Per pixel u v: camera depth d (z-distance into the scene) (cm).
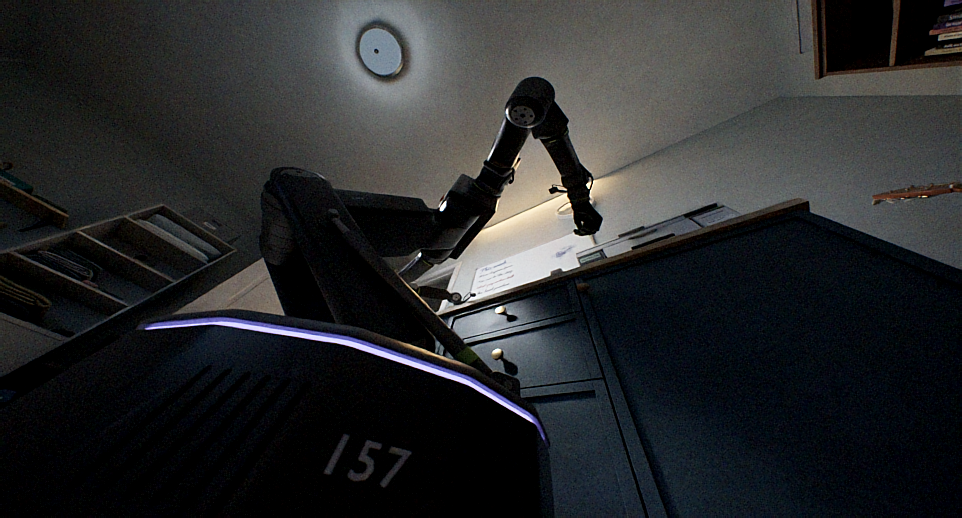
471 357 32.6
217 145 267.3
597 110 204.7
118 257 198.3
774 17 158.4
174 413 14.6
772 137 152.3
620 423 43.5
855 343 37.0
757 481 32.0
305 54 205.4
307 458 13.9
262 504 12.1
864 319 38.5
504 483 18.7
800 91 169.0
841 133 126.8
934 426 28.7
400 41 190.4
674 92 191.2
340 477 13.9
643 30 172.1
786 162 130.6
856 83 139.5
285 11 189.6
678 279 60.4
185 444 13.5
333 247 40.5
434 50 193.2
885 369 33.7
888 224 85.0
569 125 214.0
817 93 160.2
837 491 28.7
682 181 164.6
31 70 235.5
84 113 249.8
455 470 16.5
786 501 29.8
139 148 270.3
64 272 175.4
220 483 12.3
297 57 207.4
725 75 181.4
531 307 79.6
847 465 29.6
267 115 240.6
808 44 118.8
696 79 184.8
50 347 154.4
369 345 20.5
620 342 55.6
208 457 13.1
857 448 30.1
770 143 148.9
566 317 68.2
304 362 17.9
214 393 15.7
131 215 211.8
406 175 261.9
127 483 12.1
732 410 38.2
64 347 171.2
